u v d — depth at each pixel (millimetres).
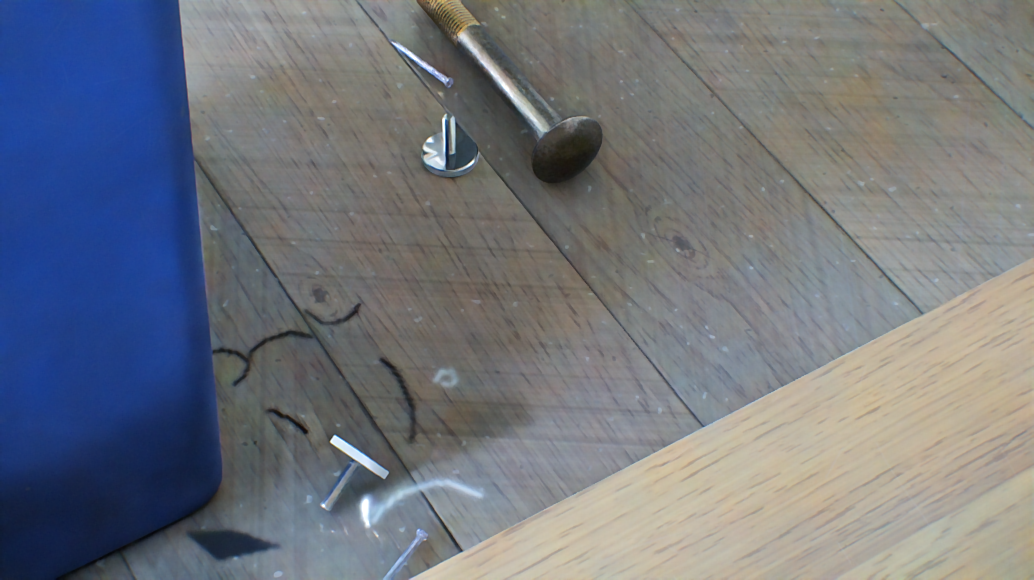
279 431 880
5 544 784
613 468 867
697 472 626
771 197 973
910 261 946
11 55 591
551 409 888
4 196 634
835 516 615
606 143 997
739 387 896
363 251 949
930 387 648
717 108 1013
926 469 627
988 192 975
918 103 1016
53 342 705
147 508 823
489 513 851
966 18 1059
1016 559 605
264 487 860
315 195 973
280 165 987
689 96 1019
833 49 1043
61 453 759
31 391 719
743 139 999
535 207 968
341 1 1067
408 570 833
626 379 899
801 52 1041
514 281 937
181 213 694
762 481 624
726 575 601
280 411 887
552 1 1067
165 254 703
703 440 634
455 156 985
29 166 631
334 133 1001
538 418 884
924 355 657
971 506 618
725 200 971
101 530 816
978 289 676
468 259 946
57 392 728
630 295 931
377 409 888
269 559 836
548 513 616
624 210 967
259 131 1002
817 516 615
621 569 603
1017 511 617
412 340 914
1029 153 993
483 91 1021
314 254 948
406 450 873
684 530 612
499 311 925
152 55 625
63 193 649
